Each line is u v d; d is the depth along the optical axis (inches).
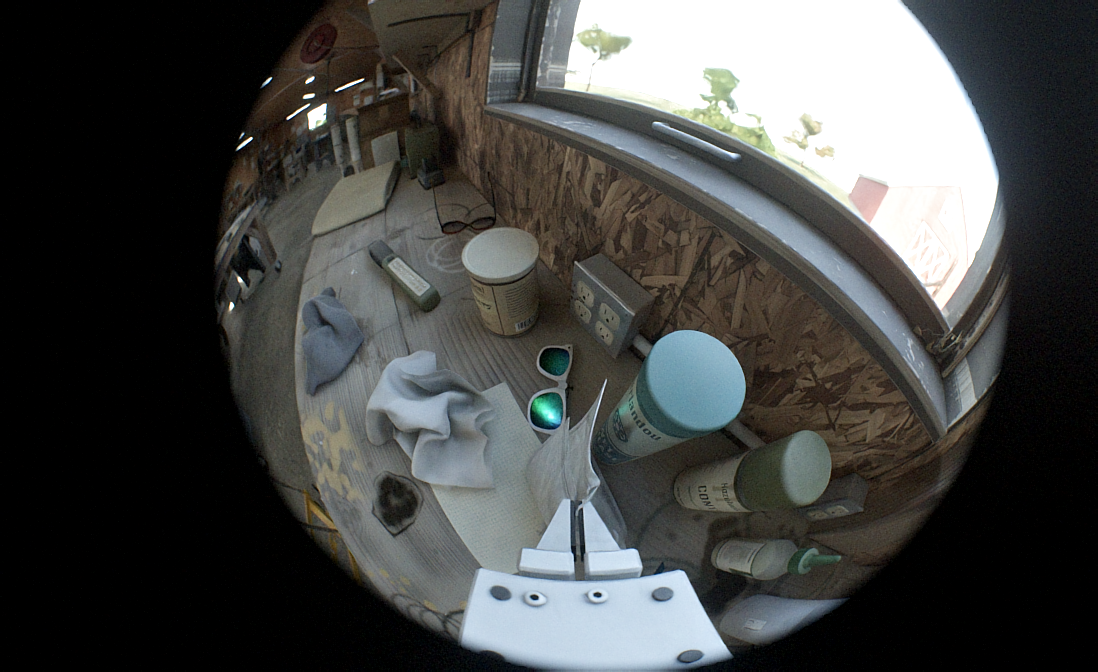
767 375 8.74
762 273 7.63
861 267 7.28
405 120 28.03
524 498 7.86
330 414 6.14
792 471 3.98
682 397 4.06
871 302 5.32
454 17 12.14
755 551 4.37
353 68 78.48
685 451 10.92
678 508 8.47
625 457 7.26
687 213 8.97
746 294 8.40
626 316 11.08
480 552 4.95
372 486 4.90
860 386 5.43
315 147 91.46
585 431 5.70
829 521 5.21
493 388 11.60
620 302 11.17
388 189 22.38
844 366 5.93
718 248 8.59
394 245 17.23
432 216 21.23
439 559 3.66
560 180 13.86
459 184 26.87
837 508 4.58
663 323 12.35
